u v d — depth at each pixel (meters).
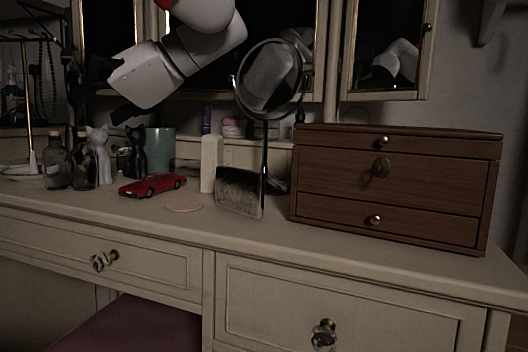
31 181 0.559
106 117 1.008
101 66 0.469
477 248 0.314
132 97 0.524
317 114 0.770
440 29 0.657
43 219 0.483
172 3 0.374
